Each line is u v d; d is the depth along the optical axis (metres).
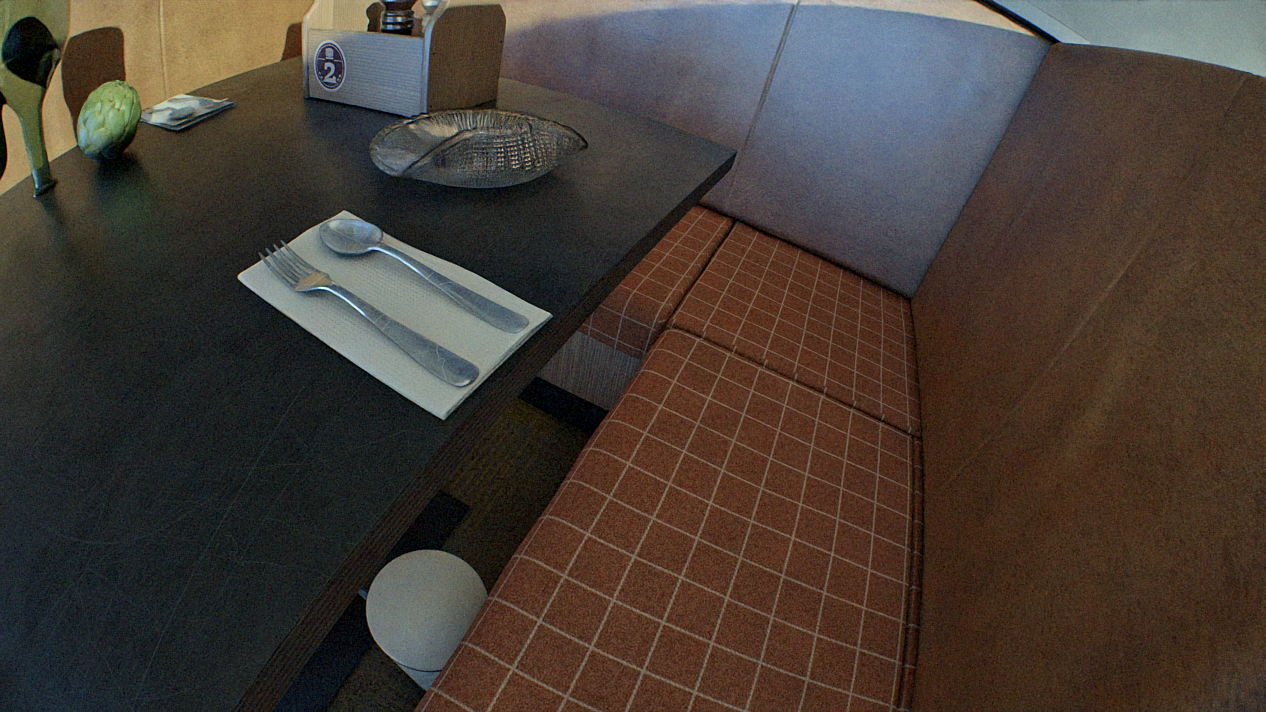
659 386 0.726
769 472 0.667
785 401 0.776
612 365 1.000
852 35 0.824
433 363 0.250
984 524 0.480
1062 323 0.463
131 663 0.100
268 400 0.209
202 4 0.641
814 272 1.120
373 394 0.233
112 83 0.267
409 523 0.218
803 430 0.740
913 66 0.816
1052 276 0.512
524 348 0.285
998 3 0.644
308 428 0.207
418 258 0.313
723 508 0.606
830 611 0.532
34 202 0.235
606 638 0.455
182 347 0.210
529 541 0.518
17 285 0.171
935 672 0.433
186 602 0.130
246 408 0.201
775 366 0.828
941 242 1.019
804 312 0.985
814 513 0.631
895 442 0.771
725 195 1.151
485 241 0.353
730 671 0.458
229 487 0.172
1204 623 0.162
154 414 0.176
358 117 0.485
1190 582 0.188
